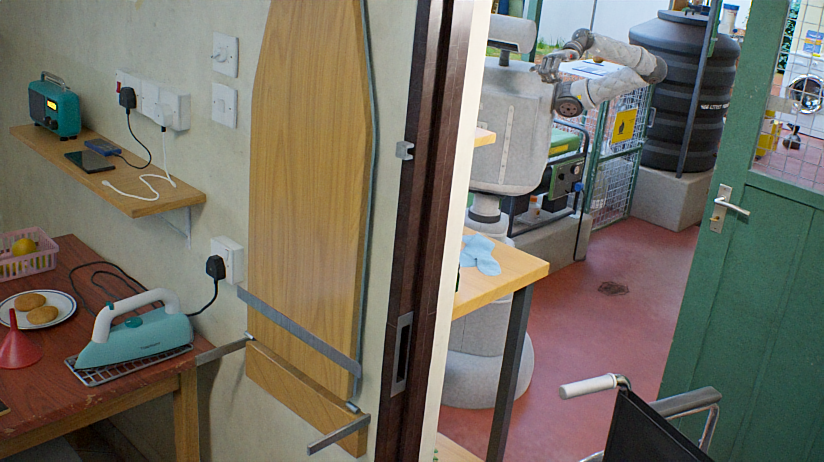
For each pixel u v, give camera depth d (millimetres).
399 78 1281
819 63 7875
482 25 1365
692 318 2585
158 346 1746
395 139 1316
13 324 1657
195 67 1696
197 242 1843
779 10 2186
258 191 1546
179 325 1779
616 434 1722
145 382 1699
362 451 1541
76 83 2148
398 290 1388
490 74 2689
